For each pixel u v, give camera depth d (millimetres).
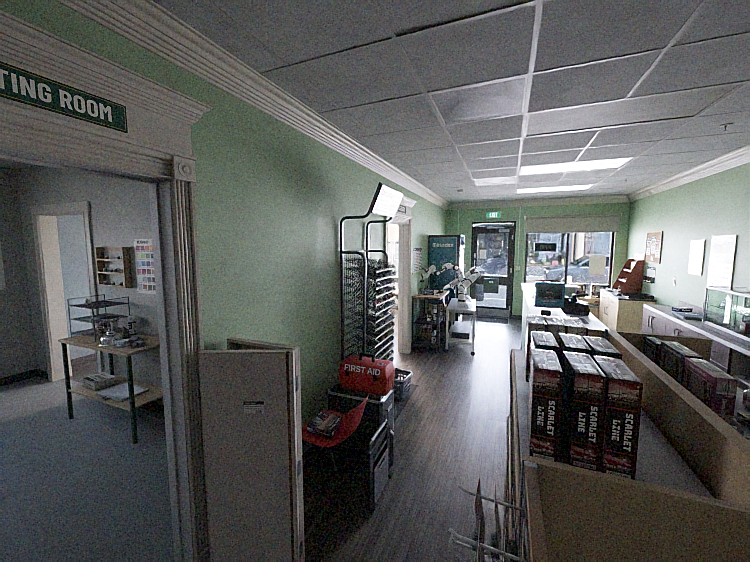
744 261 3331
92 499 2263
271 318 2174
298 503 1683
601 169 4225
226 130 1776
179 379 1590
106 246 3520
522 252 7420
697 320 3687
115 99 1258
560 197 6814
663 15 1369
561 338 1143
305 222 2497
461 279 5464
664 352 1379
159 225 1533
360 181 3384
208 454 1615
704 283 3990
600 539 618
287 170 2273
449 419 3280
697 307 4080
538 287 3059
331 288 2905
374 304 2951
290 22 1406
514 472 838
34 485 2396
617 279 6321
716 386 1029
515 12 1349
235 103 1827
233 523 1654
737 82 1938
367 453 2125
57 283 4207
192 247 1590
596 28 1451
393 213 3338
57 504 2221
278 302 2235
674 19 1394
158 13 1315
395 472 2523
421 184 5232
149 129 1380
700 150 3374
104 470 2553
